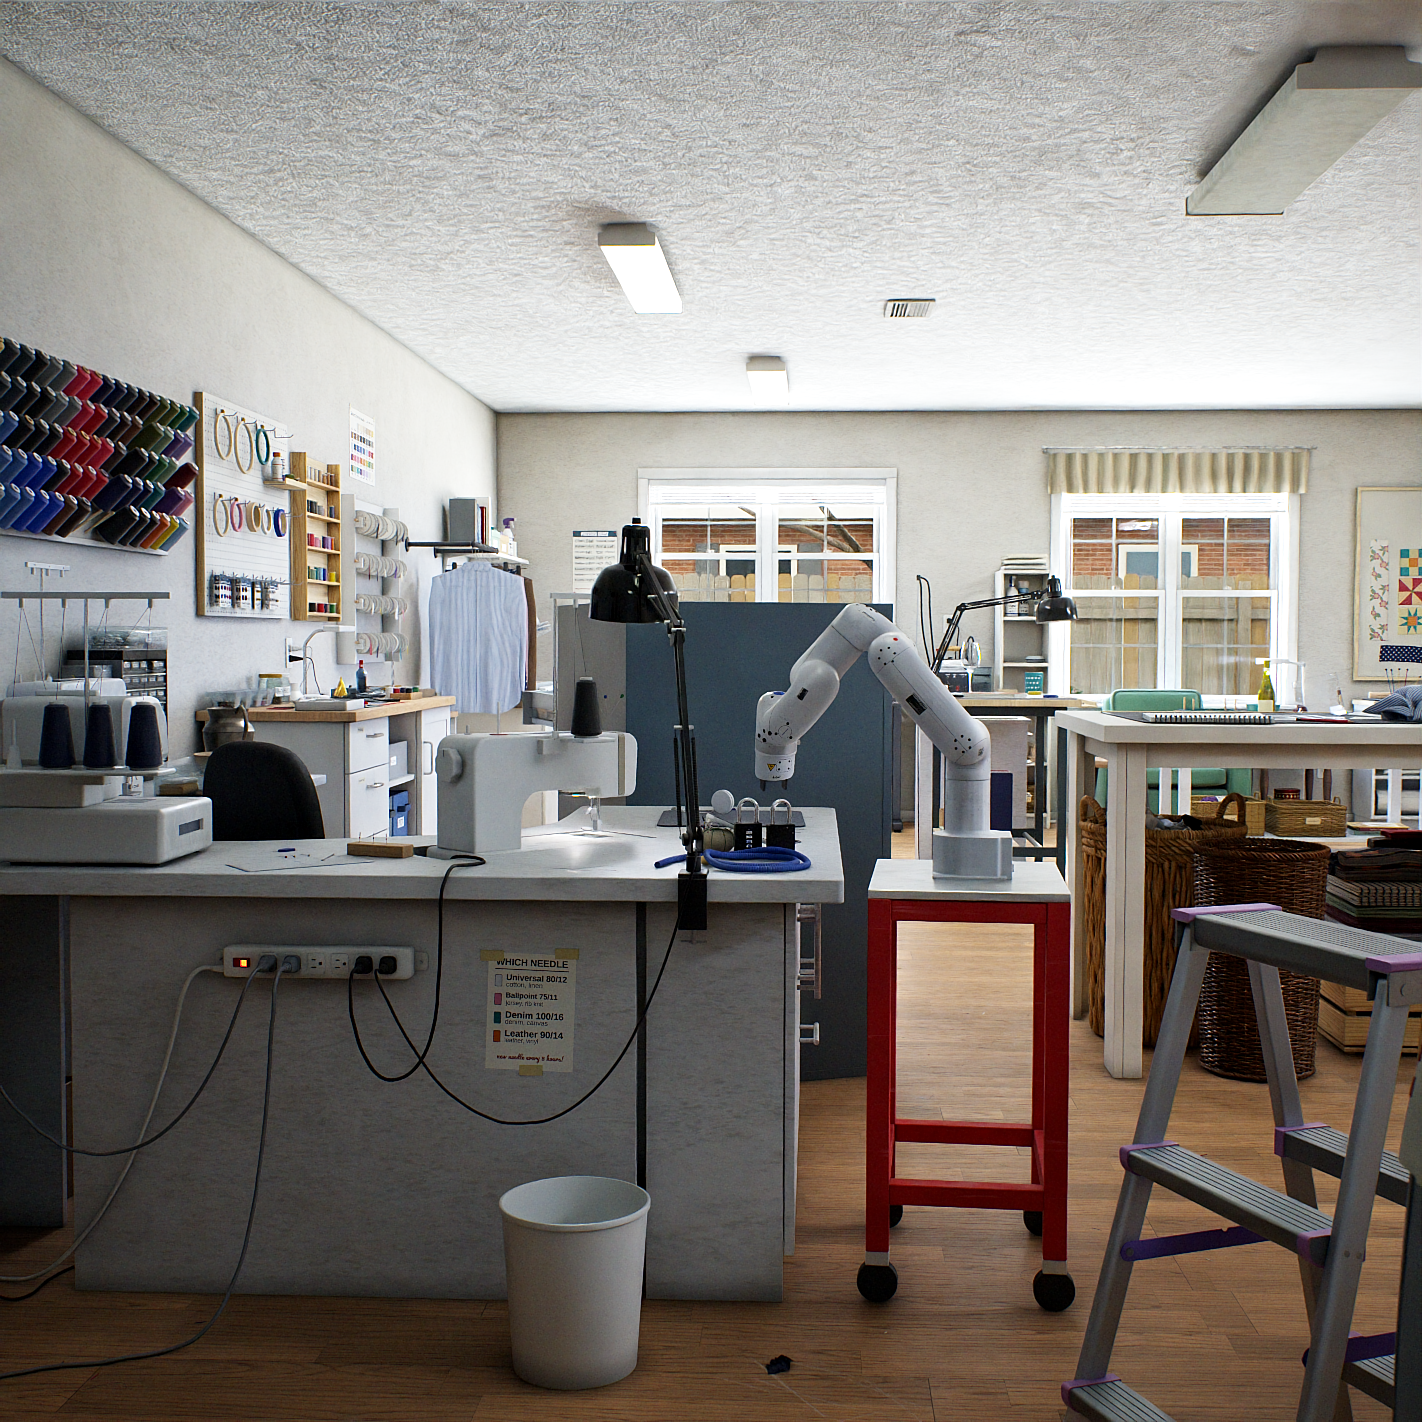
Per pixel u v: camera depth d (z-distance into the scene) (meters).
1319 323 7.635
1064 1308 2.878
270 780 3.481
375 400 7.754
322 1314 2.861
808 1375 2.629
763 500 10.672
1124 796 4.391
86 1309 2.879
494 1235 2.920
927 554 10.612
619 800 4.251
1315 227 5.867
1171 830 4.685
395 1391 2.569
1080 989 5.098
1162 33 4.000
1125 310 7.348
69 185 4.564
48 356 4.167
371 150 4.976
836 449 10.614
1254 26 3.953
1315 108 4.249
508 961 2.898
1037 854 6.893
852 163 5.097
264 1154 2.934
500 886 2.833
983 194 5.446
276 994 2.922
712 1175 2.916
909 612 10.633
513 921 2.895
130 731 2.855
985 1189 2.881
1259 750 4.392
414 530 8.523
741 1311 2.879
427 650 8.823
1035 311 7.376
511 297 7.107
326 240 6.101
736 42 4.068
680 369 8.985
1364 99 4.177
